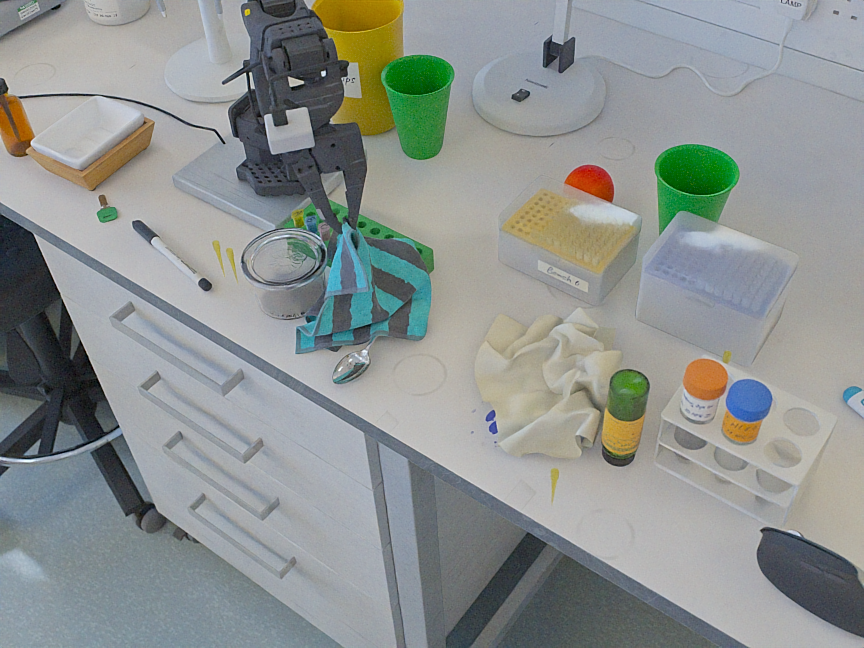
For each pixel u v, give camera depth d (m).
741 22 1.279
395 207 1.139
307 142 0.802
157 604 1.797
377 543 1.252
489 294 1.038
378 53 1.148
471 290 1.043
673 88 1.278
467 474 0.886
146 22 1.444
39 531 1.911
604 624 1.737
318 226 1.080
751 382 0.792
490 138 1.221
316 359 0.986
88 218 1.148
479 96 1.247
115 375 1.483
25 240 1.560
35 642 1.754
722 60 1.318
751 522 0.842
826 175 1.148
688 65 1.305
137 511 1.858
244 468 1.385
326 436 1.143
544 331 0.986
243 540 1.605
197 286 1.064
